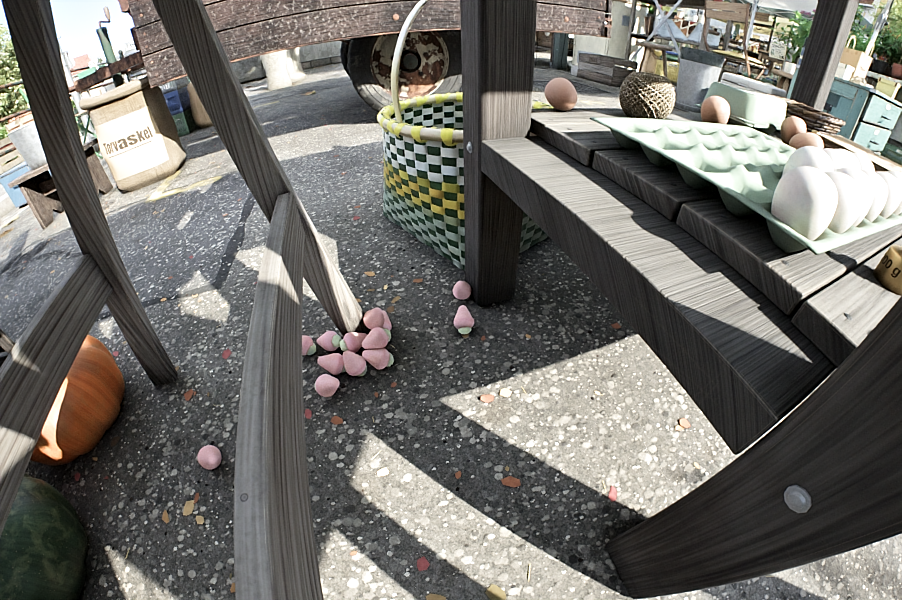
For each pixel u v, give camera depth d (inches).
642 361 19.01
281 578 4.25
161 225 35.97
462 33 13.93
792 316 6.44
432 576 11.54
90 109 37.17
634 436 15.58
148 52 32.39
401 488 14.42
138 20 29.35
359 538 12.69
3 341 14.49
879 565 7.86
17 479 5.92
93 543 10.61
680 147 10.90
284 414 7.19
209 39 9.19
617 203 10.54
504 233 19.62
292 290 10.92
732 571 5.53
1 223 53.90
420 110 29.78
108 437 15.23
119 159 43.45
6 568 5.95
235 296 24.81
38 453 11.04
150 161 46.77
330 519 13.26
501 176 14.41
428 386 18.58
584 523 12.76
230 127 11.53
